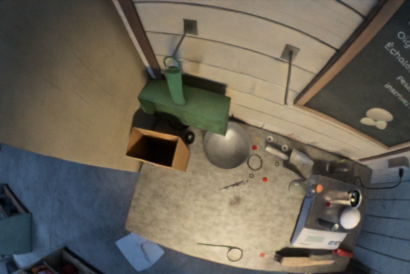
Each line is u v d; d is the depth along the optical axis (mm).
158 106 585
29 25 121
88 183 1628
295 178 752
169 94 442
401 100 220
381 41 150
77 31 233
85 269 1297
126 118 555
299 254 667
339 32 200
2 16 59
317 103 409
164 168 769
